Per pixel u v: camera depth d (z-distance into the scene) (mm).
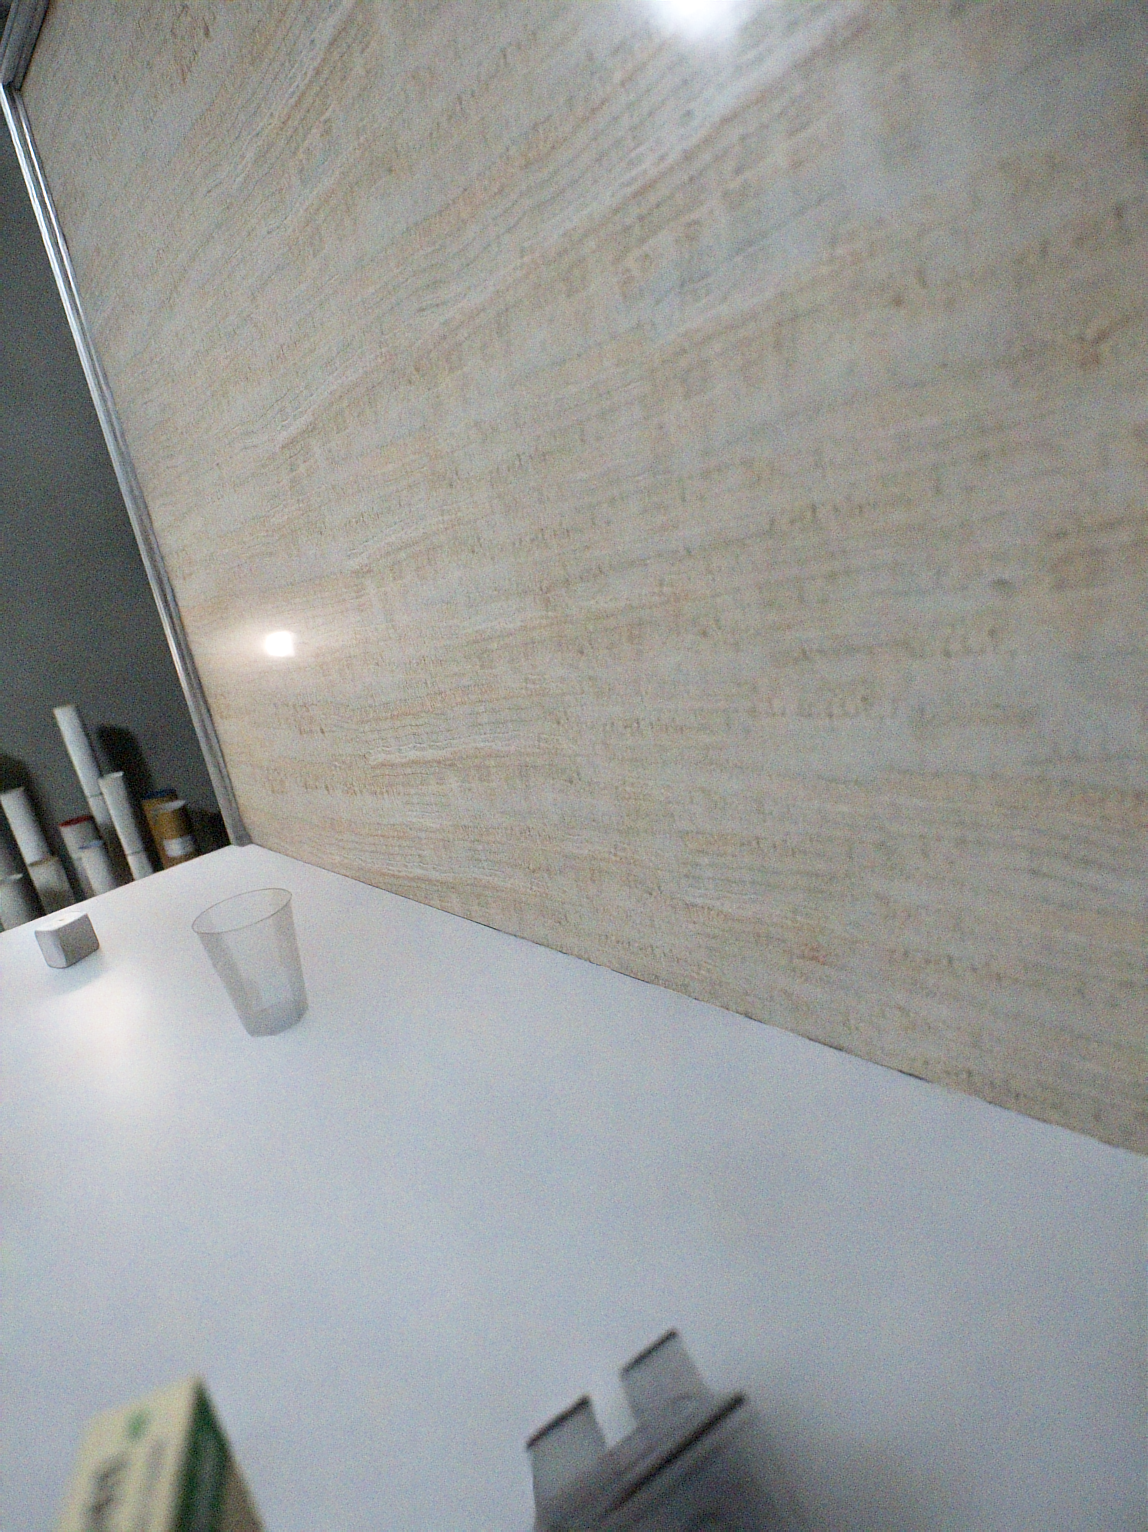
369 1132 466
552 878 626
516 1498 269
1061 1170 365
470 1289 351
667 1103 451
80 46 722
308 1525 270
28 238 1556
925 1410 276
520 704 583
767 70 328
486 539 549
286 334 640
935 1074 432
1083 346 285
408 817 762
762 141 338
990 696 347
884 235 318
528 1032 543
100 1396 329
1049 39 265
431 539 593
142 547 984
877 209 316
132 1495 163
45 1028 660
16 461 1574
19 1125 528
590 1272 351
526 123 417
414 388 550
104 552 1712
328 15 492
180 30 606
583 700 533
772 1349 305
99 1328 362
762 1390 291
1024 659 332
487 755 634
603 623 497
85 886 1614
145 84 666
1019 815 355
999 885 372
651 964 574
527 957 651
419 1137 455
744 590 417
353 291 563
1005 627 334
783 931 475
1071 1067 376
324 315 596
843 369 345
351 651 735
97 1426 179
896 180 309
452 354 513
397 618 661
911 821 393
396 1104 488
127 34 660
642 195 385
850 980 452
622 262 404
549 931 654
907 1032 436
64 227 878
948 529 337
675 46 351
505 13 405
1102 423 288
